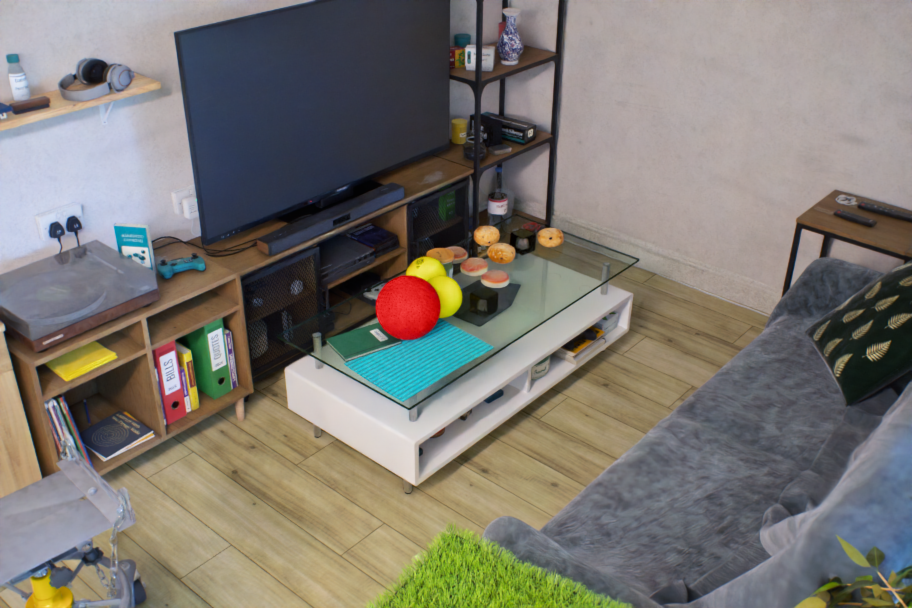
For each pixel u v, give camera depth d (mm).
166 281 3200
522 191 4994
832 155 3837
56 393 2875
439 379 3059
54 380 2914
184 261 3249
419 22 3846
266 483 3266
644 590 2246
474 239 3885
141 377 3180
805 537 1769
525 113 4787
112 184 3296
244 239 3607
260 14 3250
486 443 3467
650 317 4241
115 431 3259
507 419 3416
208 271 3264
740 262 4298
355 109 3738
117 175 3299
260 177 3488
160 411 3208
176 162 3464
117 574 2229
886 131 3663
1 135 2946
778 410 2906
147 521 3100
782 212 4073
